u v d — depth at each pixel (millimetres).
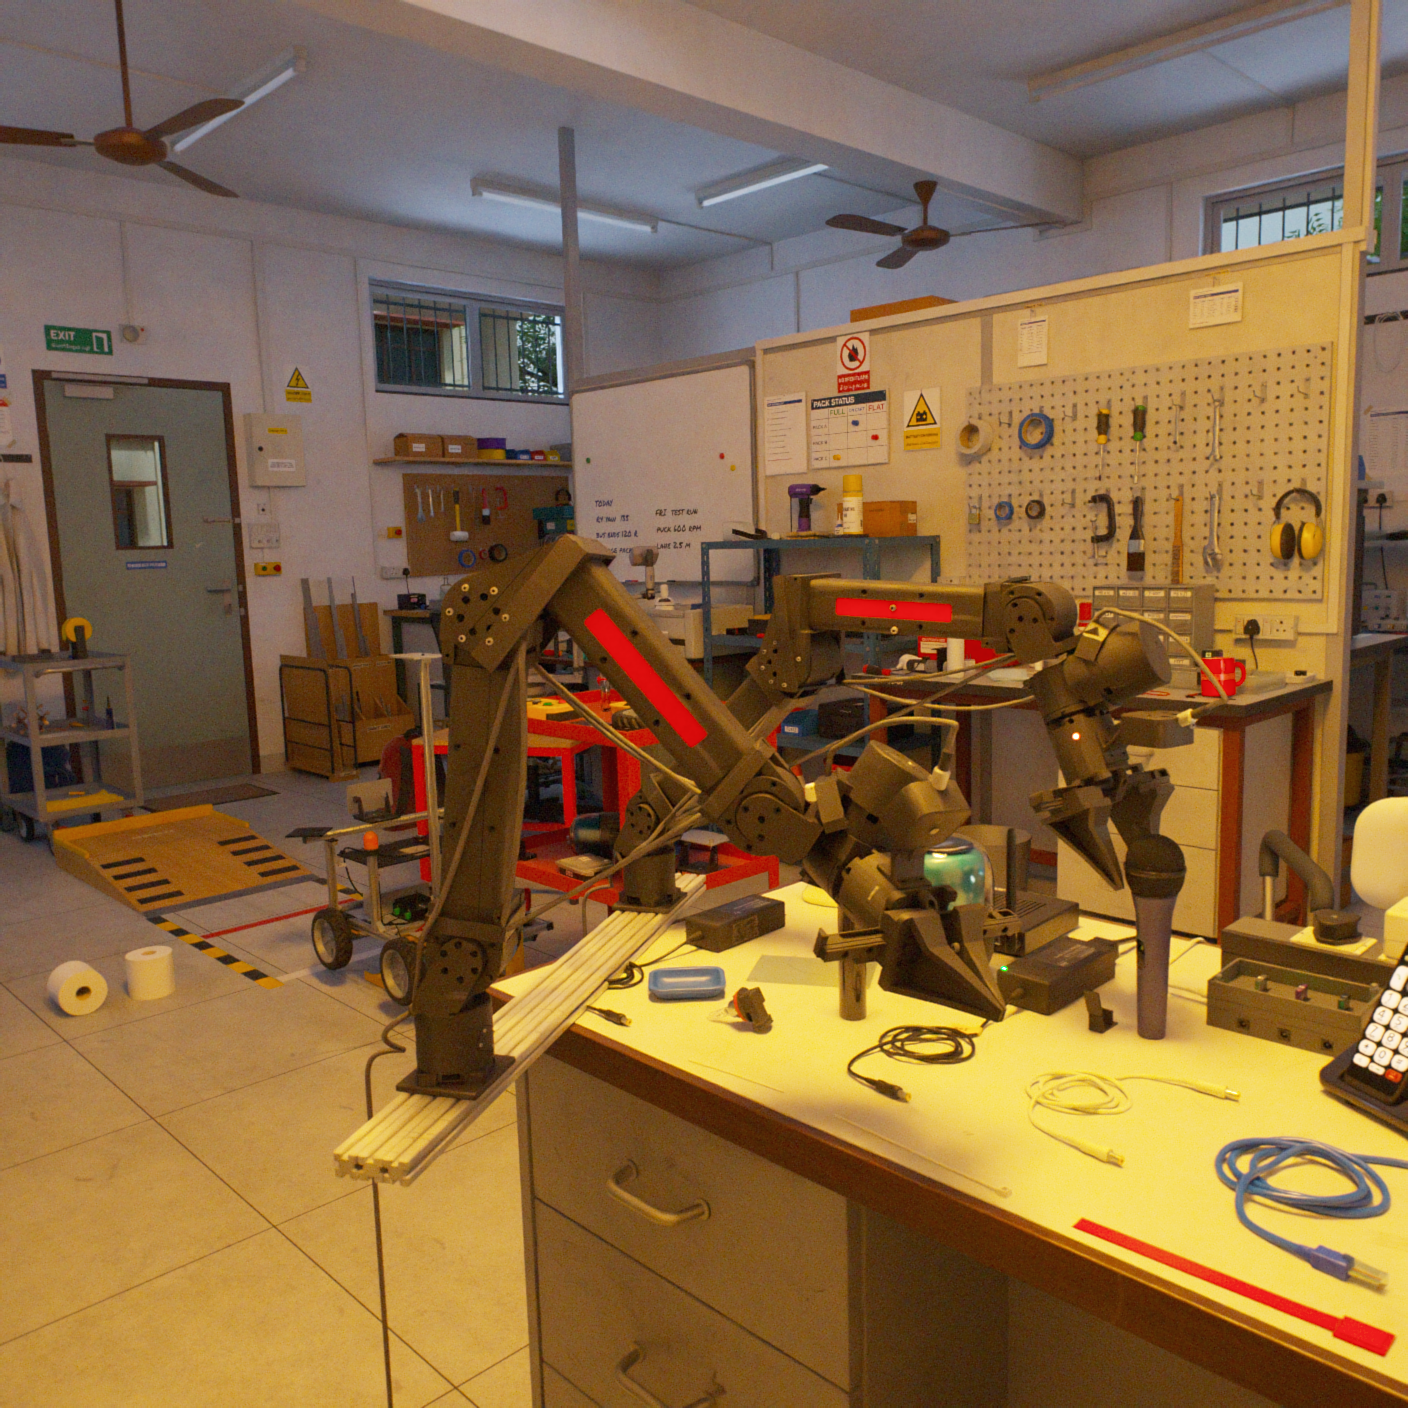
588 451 5427
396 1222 2162
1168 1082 955
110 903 4197
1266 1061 987
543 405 7704
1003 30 4432
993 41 4529
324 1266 2035
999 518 3888
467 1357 1797
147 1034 3042
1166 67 4836
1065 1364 1055
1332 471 3218
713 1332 1046
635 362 8213
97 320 5827
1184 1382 974
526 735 868
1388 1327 658
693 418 4920
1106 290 3608
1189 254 5703
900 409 4198
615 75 3977
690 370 4892
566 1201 1188
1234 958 1177
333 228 6630
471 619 861
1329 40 4612
